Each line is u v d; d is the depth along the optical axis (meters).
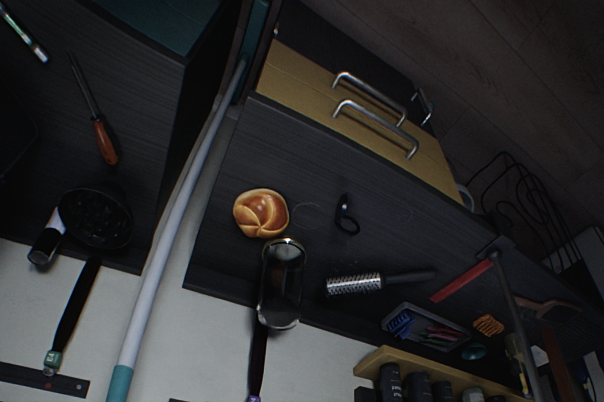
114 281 0.645
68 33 0.363
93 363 0.568
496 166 1.324
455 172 1.253
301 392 0.764
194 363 0.668
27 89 0.408
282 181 0.567
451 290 0.810
